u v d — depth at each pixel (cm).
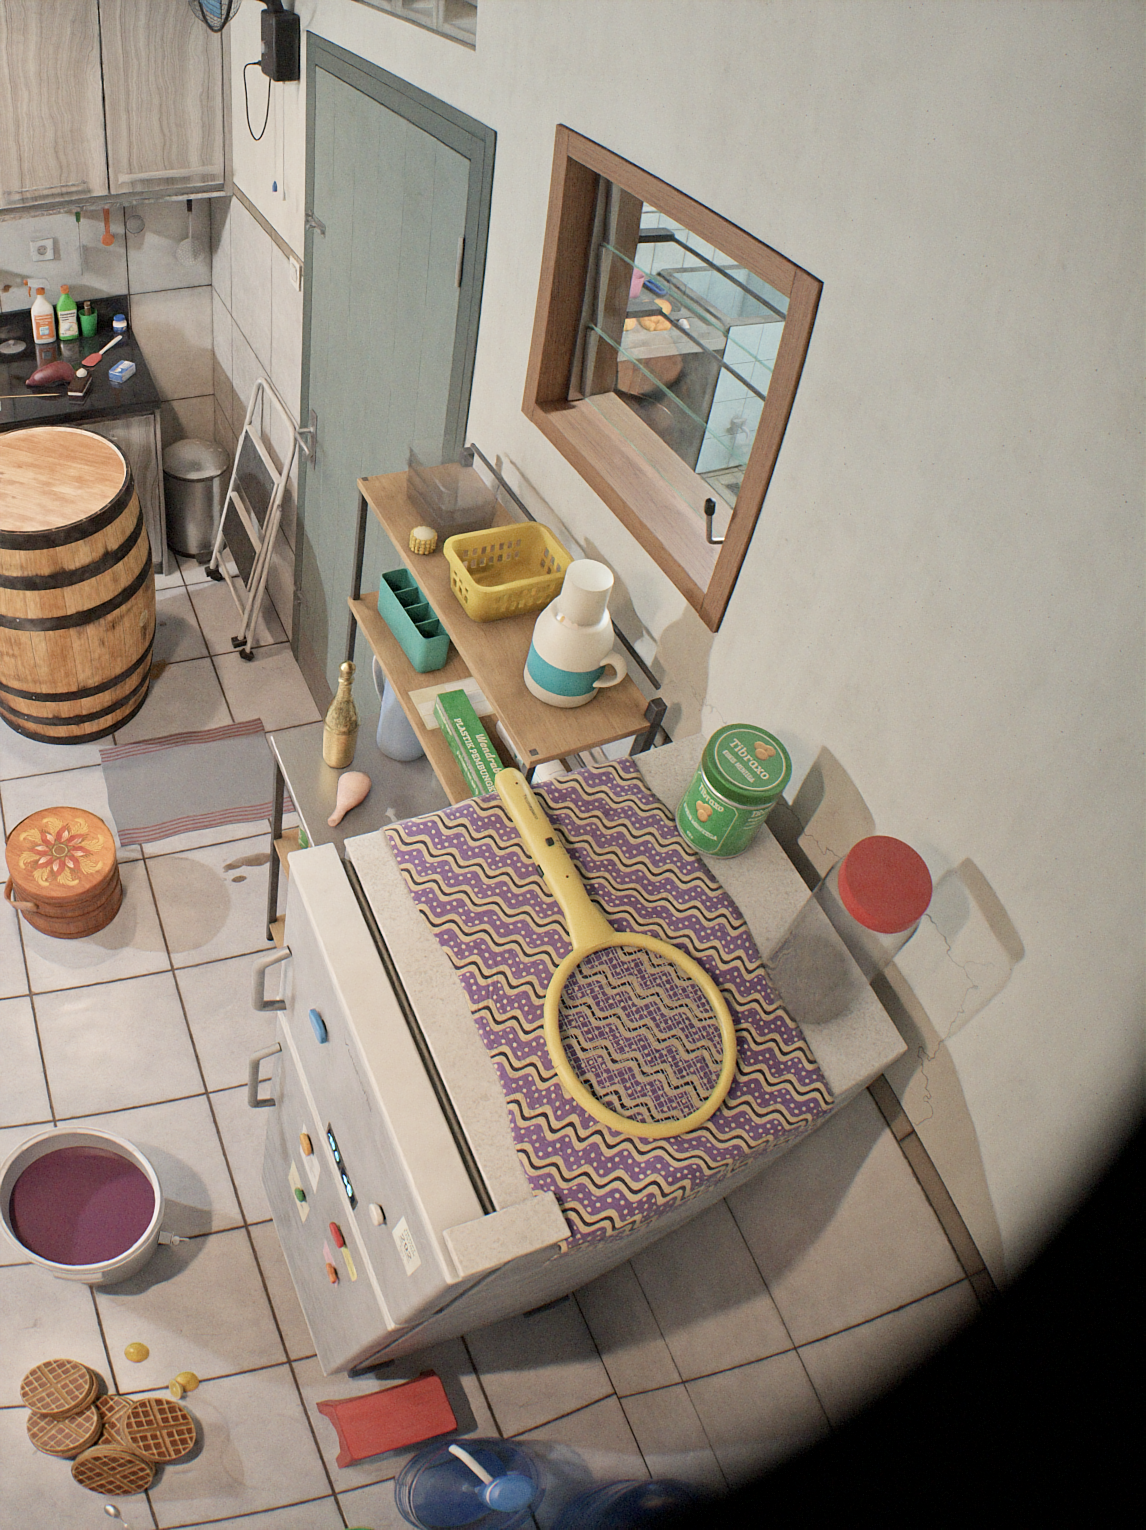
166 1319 176.9
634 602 147.0
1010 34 61.3
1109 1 48.7
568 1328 164.7
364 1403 145.5
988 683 77.8
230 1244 194.0
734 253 110.2
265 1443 147.6
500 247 171.7
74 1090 230.7
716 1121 77.8
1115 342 58.2
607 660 132.1
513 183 162.5
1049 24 56.3
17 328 391.8
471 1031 91.1
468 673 182.2
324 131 245.4
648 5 114.9
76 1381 156.4
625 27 121.3
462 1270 68.5
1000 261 70.4
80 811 279.9
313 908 105.6
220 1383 162.0
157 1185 177.6
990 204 70.0
